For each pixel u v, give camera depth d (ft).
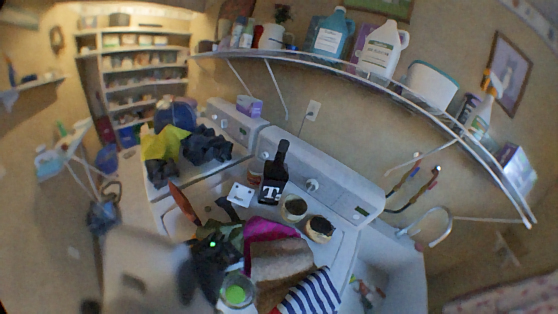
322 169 1.608
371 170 1.915
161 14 2.413
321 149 2.382
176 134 1.681
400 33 0.617
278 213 1.460
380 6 0.820
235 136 2.480
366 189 1.416
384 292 1.357
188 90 5.913
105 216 1.326
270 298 0.602
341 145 2.119
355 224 1.491
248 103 2.212
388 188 1.795
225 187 1.543
